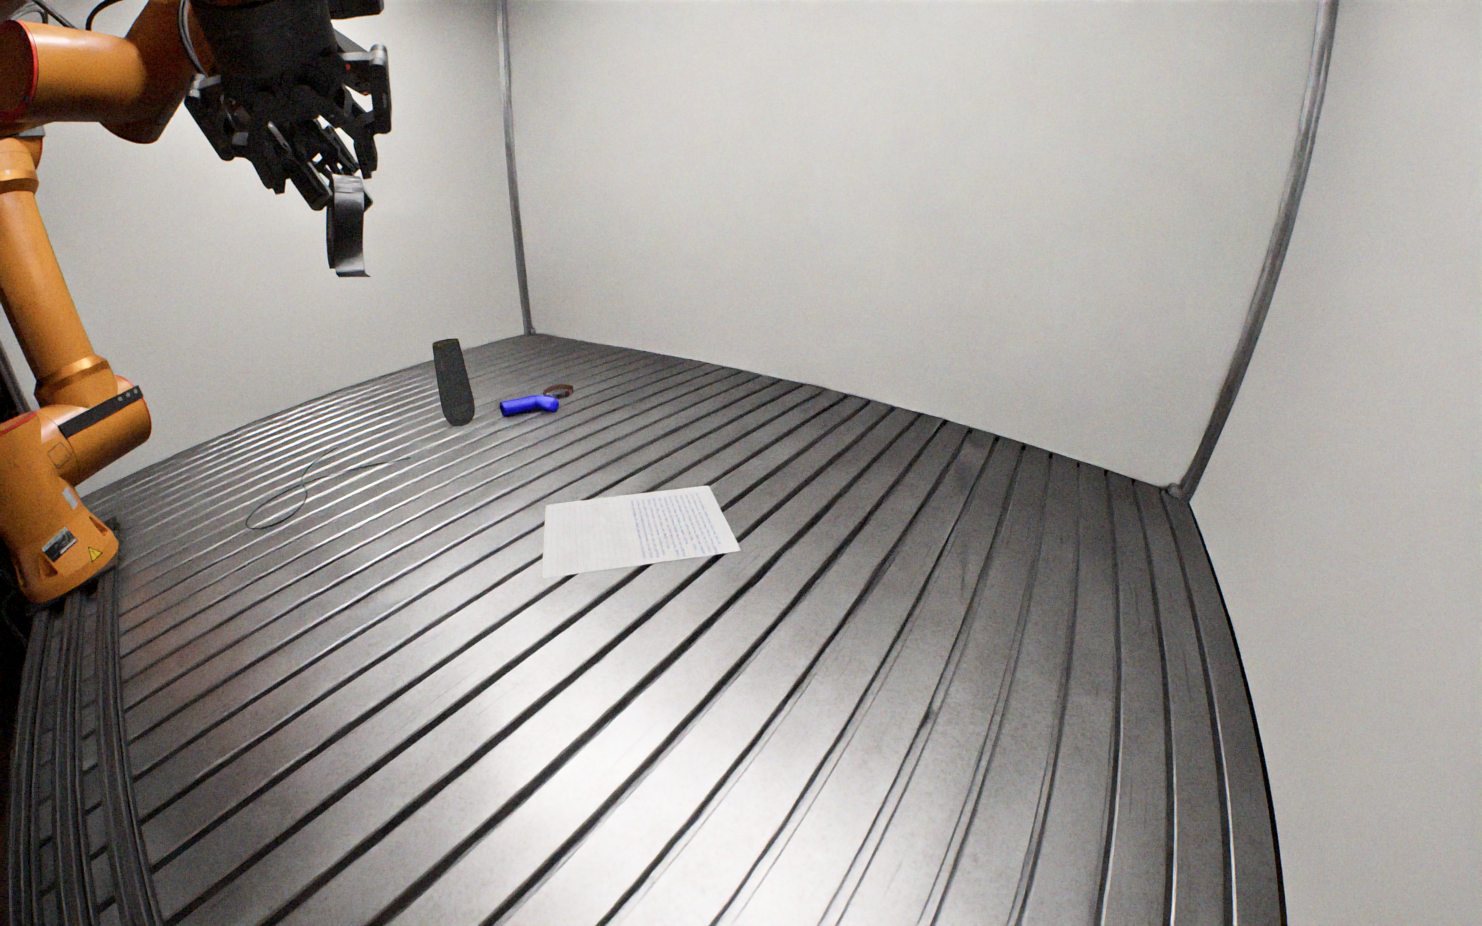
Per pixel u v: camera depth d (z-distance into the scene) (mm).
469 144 1098
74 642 345
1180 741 321
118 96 216
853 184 789
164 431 776
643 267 1143
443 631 432
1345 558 264
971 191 685
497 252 1308
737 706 376
